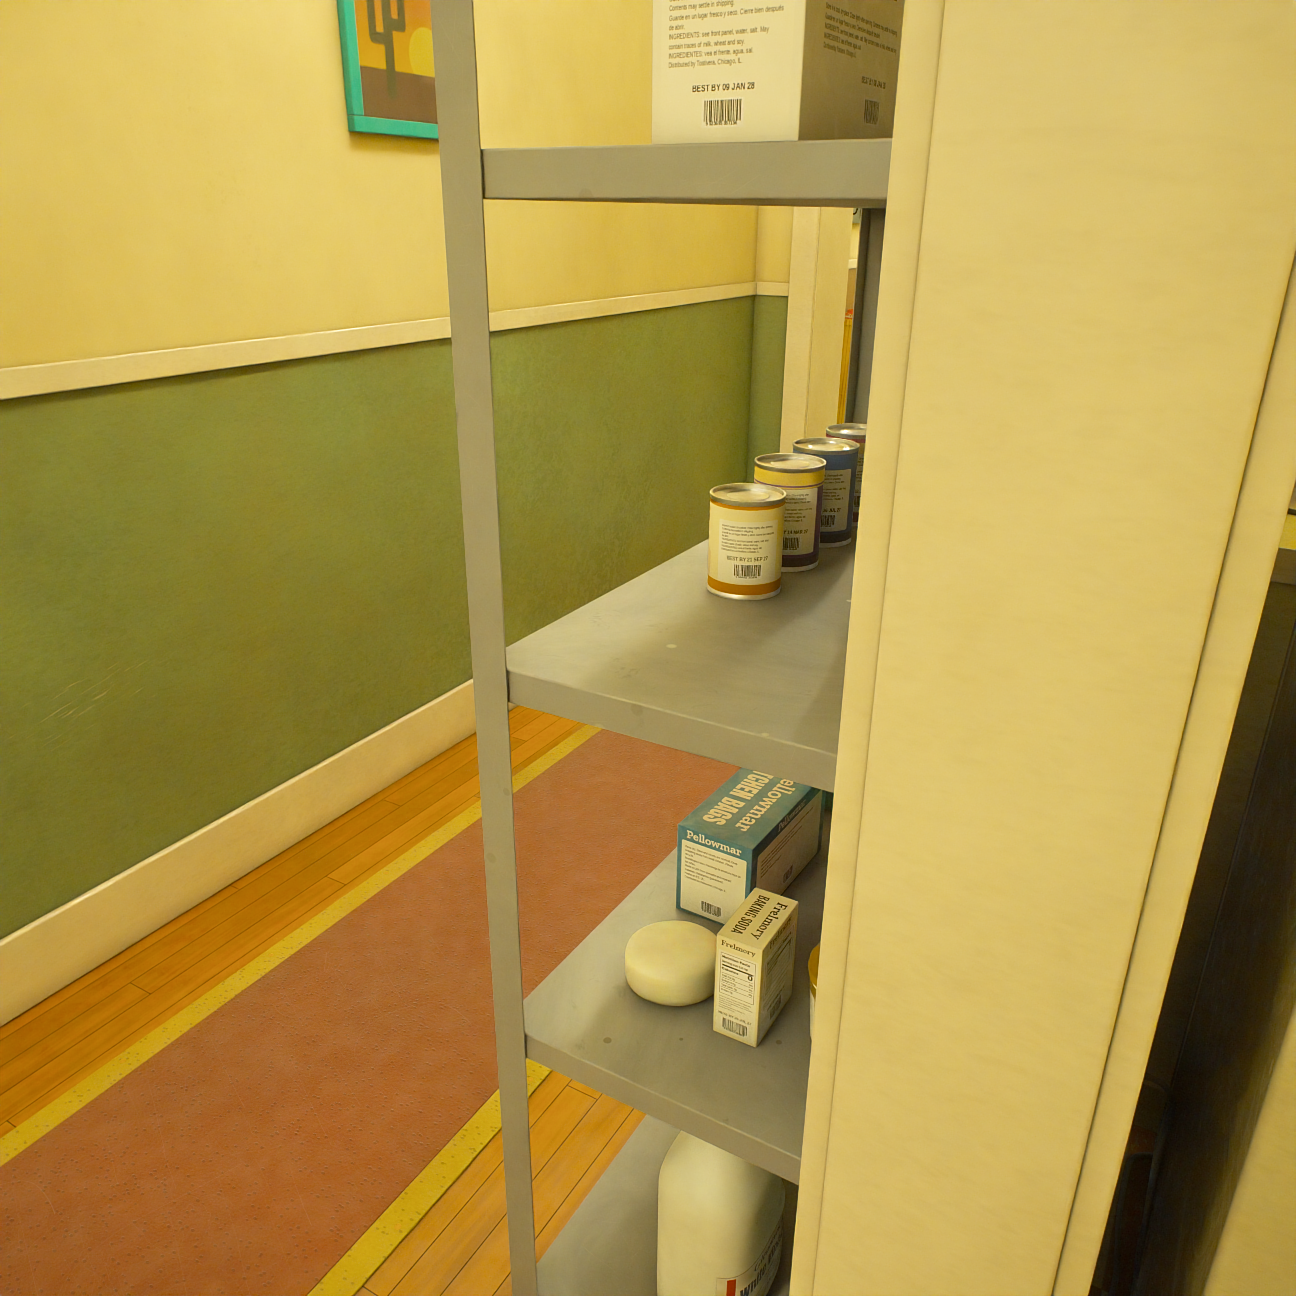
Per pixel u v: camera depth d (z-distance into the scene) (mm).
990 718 436
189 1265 1345
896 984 506
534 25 2395
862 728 474
